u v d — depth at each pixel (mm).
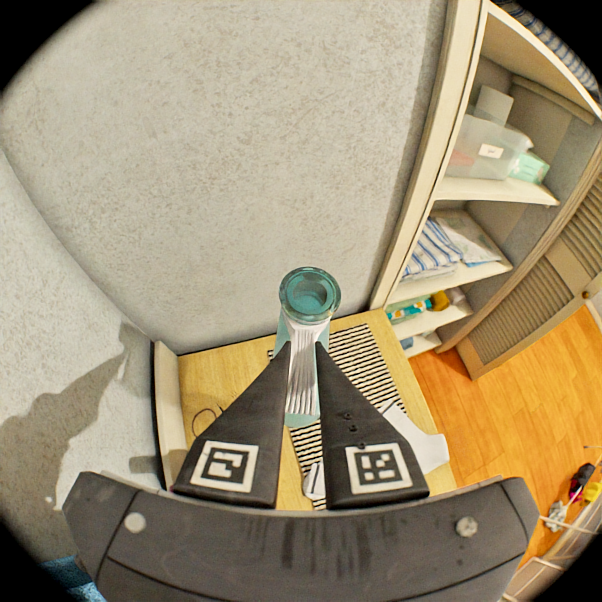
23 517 59
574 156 348
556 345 1461
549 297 735
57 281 220
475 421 1220
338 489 58
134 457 291
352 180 313
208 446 70
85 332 269
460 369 1419
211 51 134
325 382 115
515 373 1368
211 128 205
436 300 1029
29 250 166
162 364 448
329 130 242
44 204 176
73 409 202
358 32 140
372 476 60
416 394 495
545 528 661
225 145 227
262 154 250
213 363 537
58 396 183
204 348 590
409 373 523
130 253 299
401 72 184
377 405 482
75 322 250
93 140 157
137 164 205
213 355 548
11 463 80
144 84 137
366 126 245
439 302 1018
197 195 268
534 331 842
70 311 242
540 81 275
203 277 390
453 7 92
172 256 333
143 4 64
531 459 1003
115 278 323
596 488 476
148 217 266
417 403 484
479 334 1245
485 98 422
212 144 221
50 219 195
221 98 180
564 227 579
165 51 117
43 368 170
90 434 216
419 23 125
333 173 297
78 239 241
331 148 264
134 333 422
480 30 108
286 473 412
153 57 117
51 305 204
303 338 172
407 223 387
